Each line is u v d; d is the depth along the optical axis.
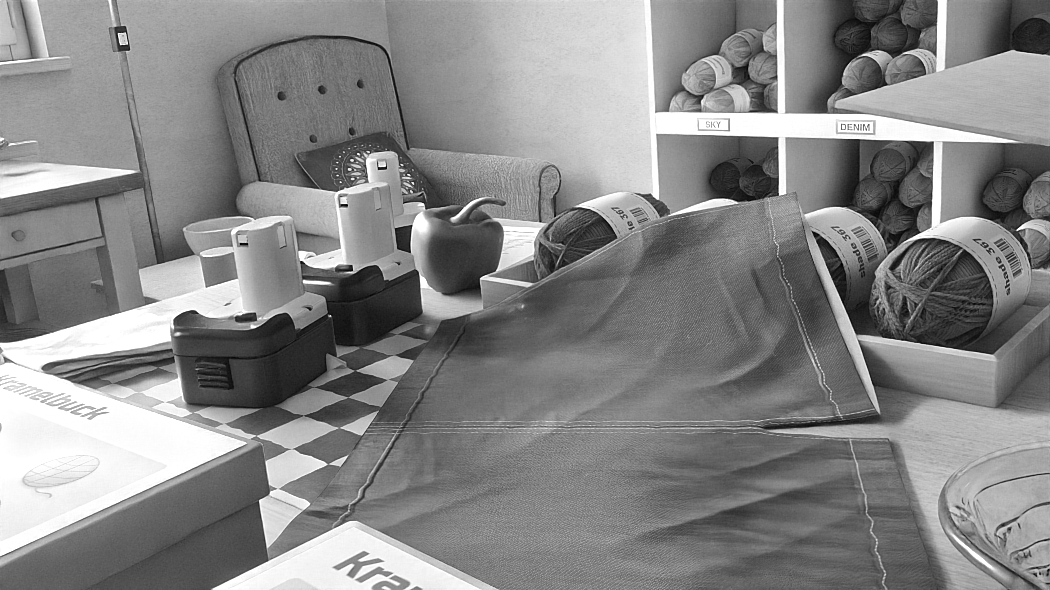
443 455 0.569
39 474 0.387
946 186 1.901
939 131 1.856
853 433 0.560
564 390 0.647
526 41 2.915
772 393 0.614
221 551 0.393
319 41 2.909
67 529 0.343
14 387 0.487
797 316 0.647
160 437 0.413
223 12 2.841
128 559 0.358
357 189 0.816
